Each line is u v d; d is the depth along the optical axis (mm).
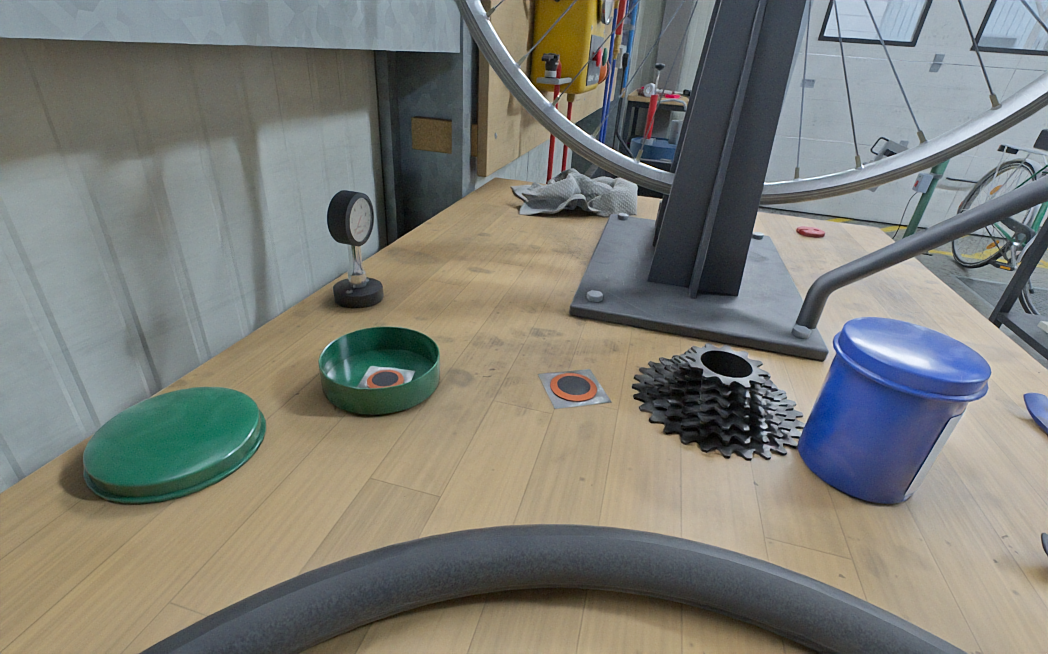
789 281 543
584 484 284
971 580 246
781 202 490
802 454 311
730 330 434
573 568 215
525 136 1023
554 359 396
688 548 220
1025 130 3775
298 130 626
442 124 815
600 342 425
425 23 610
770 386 335
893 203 4211
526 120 1008
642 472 295
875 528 271
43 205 378
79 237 406
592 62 975
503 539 218
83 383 430
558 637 209
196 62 477
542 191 753
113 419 286
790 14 389
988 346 468
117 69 412
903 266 649
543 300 488
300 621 186
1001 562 257
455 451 300
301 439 300
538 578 214
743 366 355
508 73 501
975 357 261
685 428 324
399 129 857
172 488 255
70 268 404
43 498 251
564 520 261
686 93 3792
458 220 689
